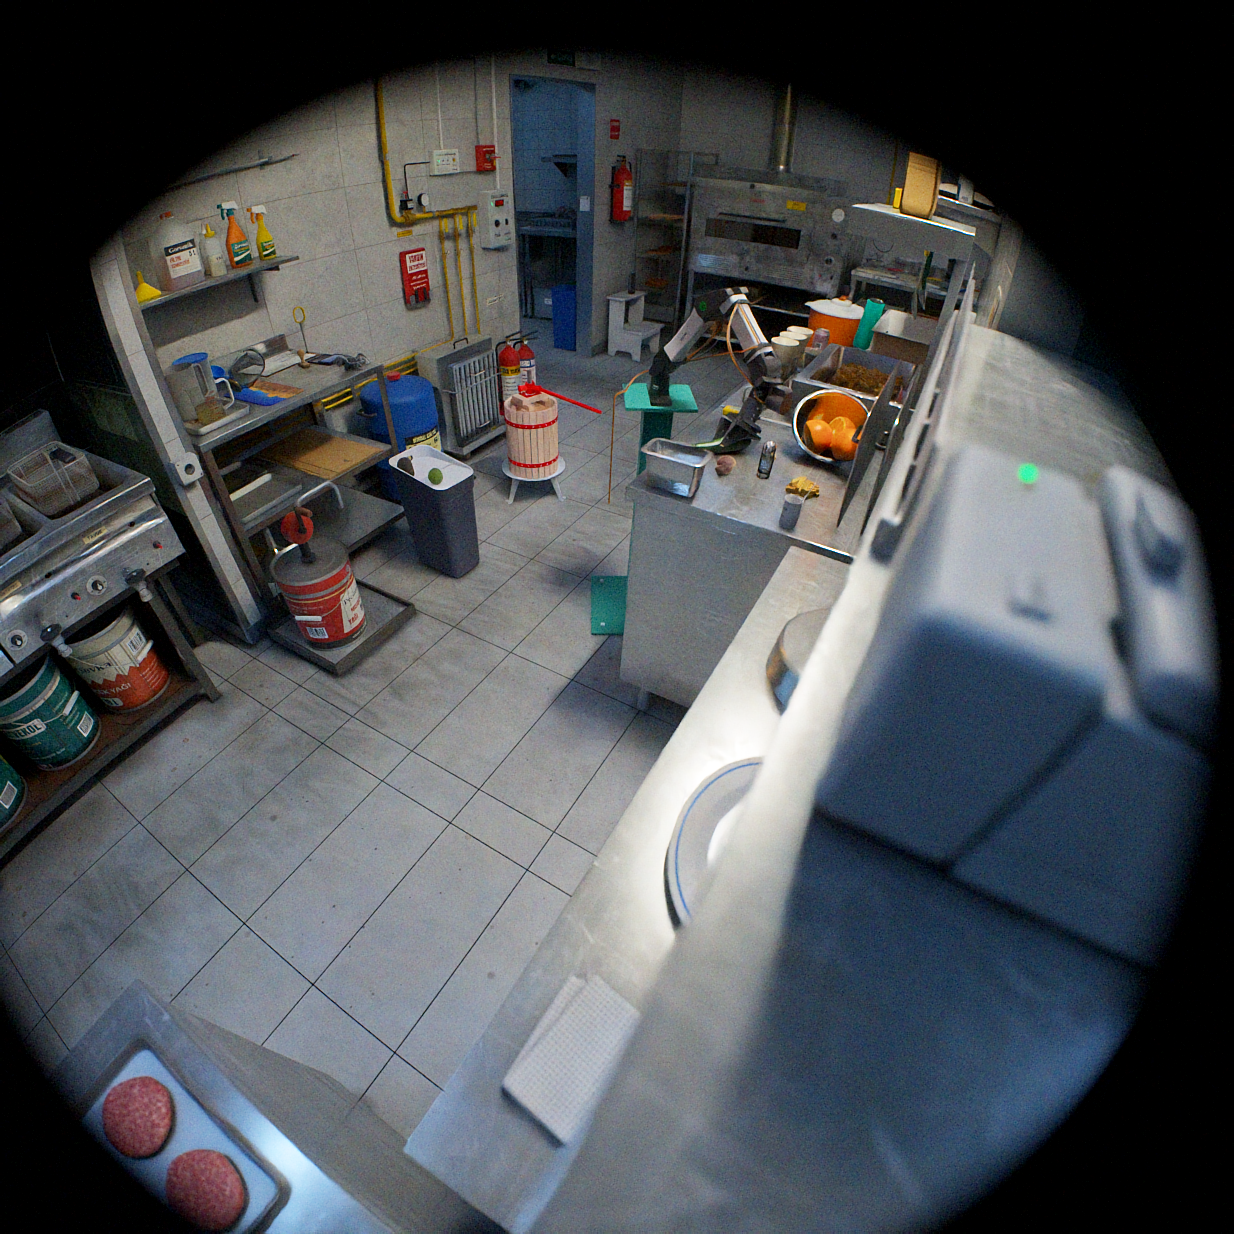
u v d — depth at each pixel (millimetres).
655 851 771
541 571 2717
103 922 1548
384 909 1614
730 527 1409
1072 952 180
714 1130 152
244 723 2080
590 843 1758
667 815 809
